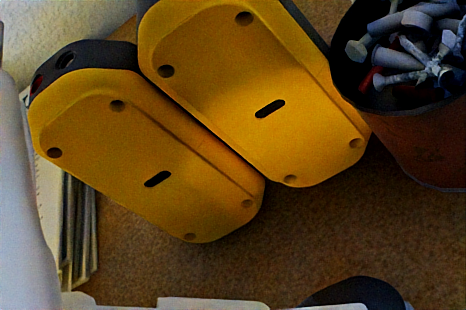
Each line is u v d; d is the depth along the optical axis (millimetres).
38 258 102
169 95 270
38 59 529
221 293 359
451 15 261
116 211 429
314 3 403
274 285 343
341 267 326
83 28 519
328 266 330
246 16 244
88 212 432
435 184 308
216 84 264
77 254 414
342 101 296
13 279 95
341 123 304
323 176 335
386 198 327
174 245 390
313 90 281
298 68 267
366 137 322
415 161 291
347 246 329
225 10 233
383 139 289
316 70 275
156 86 272
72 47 258
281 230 353
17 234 99
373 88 297
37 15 492
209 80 261
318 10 398
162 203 323
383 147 338
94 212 437
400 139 274
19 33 500
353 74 297
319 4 400
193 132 293
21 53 517
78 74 250
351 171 343
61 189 413
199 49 246
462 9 268
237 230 368
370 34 267
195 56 249
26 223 102
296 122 296
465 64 276
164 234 397
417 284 303
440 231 306
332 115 297
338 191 342
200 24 236
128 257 407
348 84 291
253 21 241
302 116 294
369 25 266
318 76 278
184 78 257
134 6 517
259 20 241
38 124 261
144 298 388
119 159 288
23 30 499
